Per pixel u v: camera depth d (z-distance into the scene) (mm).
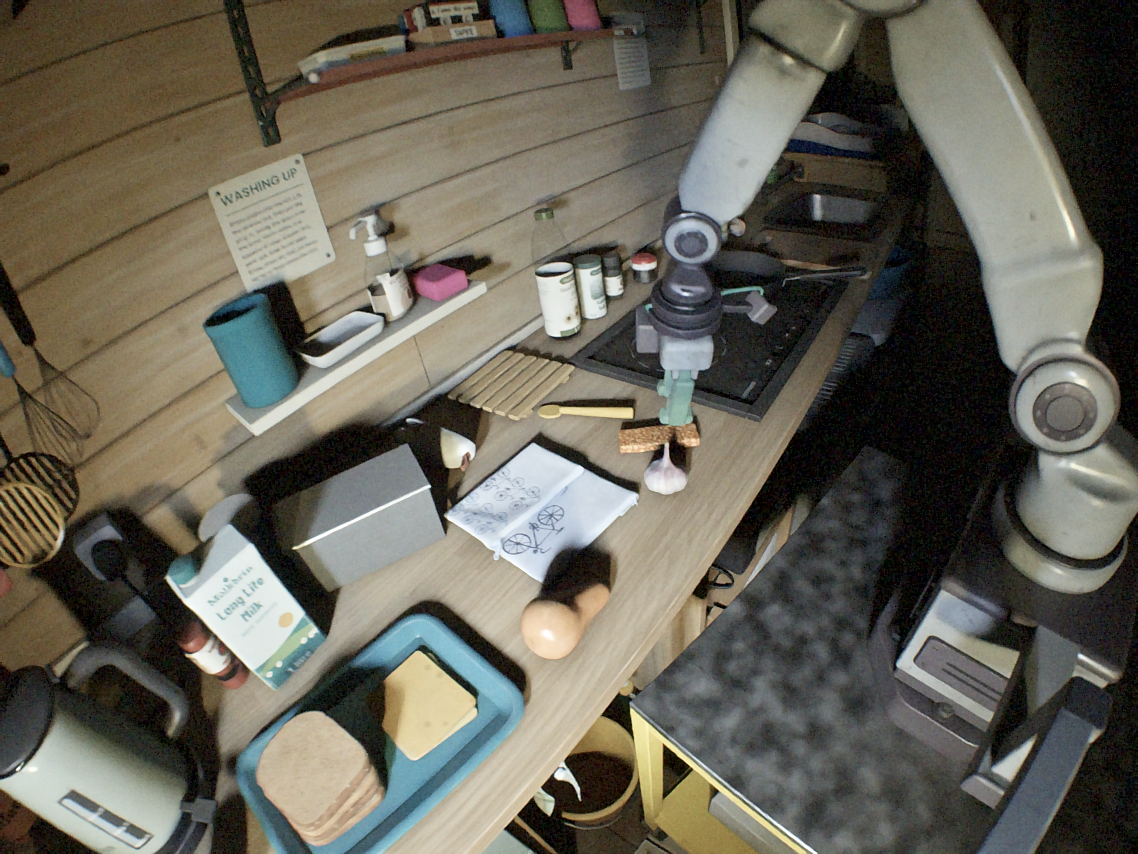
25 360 460
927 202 2893
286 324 735
